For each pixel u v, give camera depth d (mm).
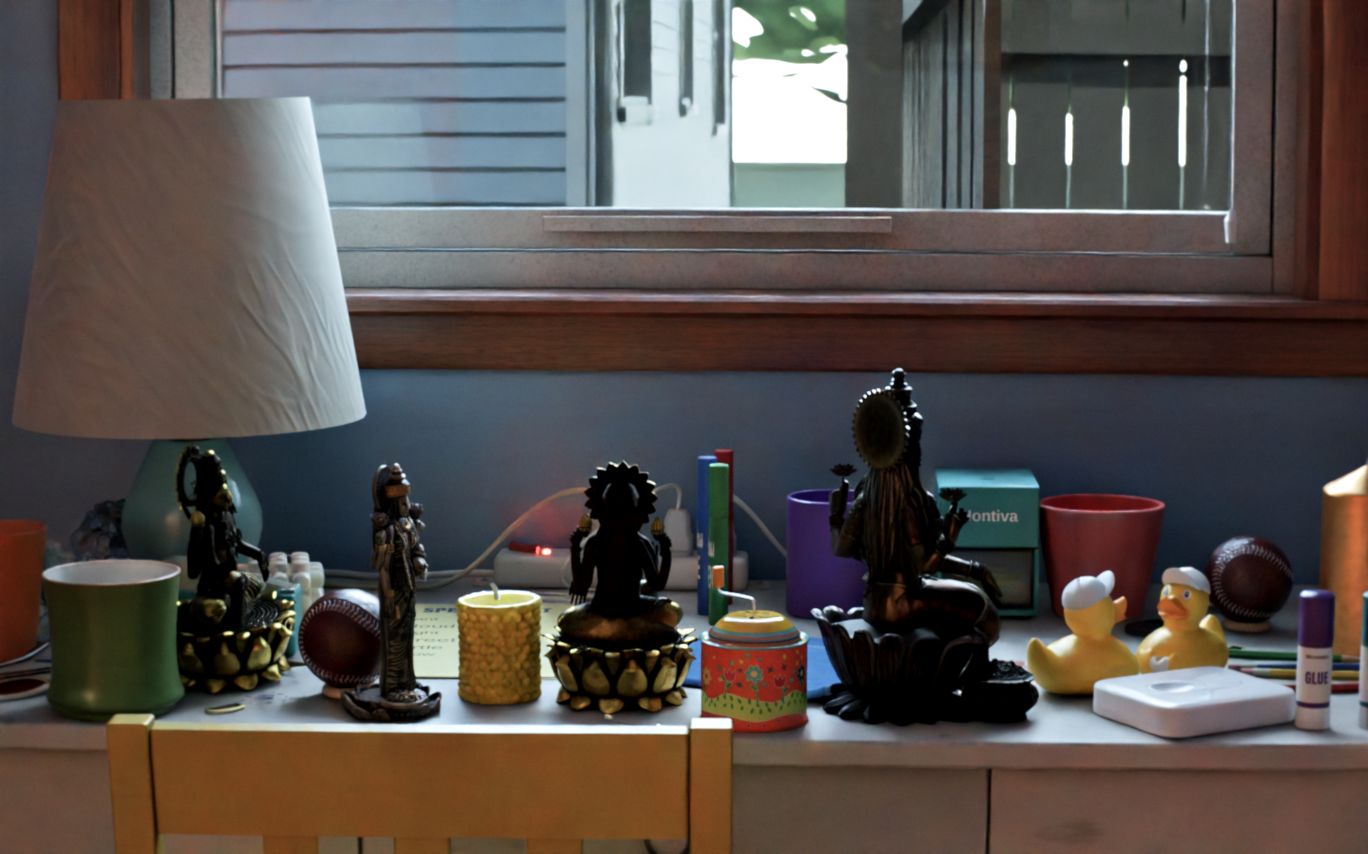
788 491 2372
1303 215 2325
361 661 1878
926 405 2354
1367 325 2310
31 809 1843
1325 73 2287
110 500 2414
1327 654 1788
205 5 2416
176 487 1895
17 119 2372
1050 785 1793
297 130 2124
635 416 2372
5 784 1842
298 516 2404
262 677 1931
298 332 2101
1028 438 2352
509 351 2362
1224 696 1798
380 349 2370
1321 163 2299
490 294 2358
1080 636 1905
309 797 1582
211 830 1589
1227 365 2323
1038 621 2180
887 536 1831
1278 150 2365
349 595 1893
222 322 2060
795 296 2335
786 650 1798
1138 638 2109
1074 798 1793
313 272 2123
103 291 2058
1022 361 2334
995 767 1773
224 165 2066
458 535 2397
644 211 2416
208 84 2425
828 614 1906
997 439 2354
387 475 1843
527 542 2394
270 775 1578
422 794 1581
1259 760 1760
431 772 1576
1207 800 1788
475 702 1884
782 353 2347
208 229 2059
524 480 2386
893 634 1805
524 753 1572
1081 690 1890
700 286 2415
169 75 2421
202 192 2058
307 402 2102
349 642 1872
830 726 1816
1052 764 1770
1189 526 2353
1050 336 2330
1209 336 2320
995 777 1795
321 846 1832
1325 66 2286
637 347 2355
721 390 2364
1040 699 1896
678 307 2329
